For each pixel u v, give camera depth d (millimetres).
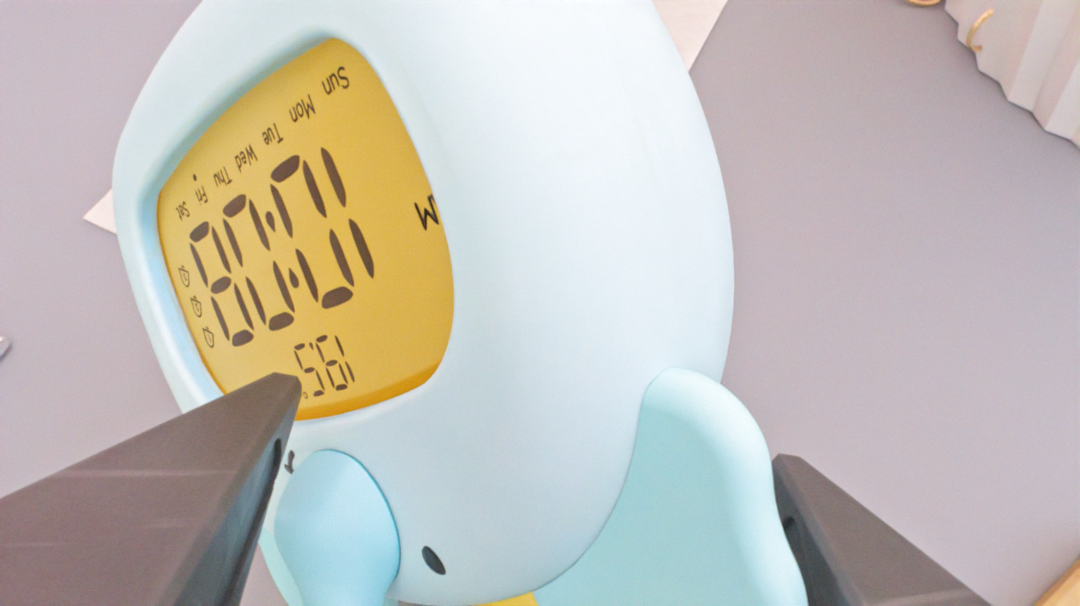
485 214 85
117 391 229
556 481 93
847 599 85
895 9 290
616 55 86
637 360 88
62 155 281
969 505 195
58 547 69
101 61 306
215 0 109
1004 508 194
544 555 102
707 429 85
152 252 149
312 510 112
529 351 87
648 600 98
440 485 104
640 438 91
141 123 131
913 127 259
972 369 214
